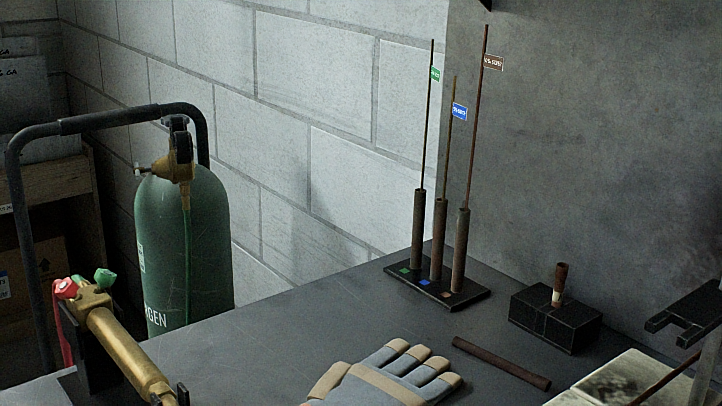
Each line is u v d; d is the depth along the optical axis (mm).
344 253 1388
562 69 865
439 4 1034
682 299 501
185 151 1104
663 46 755
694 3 716
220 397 756
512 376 804
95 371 736
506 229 1002
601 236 877
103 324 680
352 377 772
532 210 956
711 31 710
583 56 837
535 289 911
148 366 621
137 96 2073
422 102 1112
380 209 1264
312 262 1493
